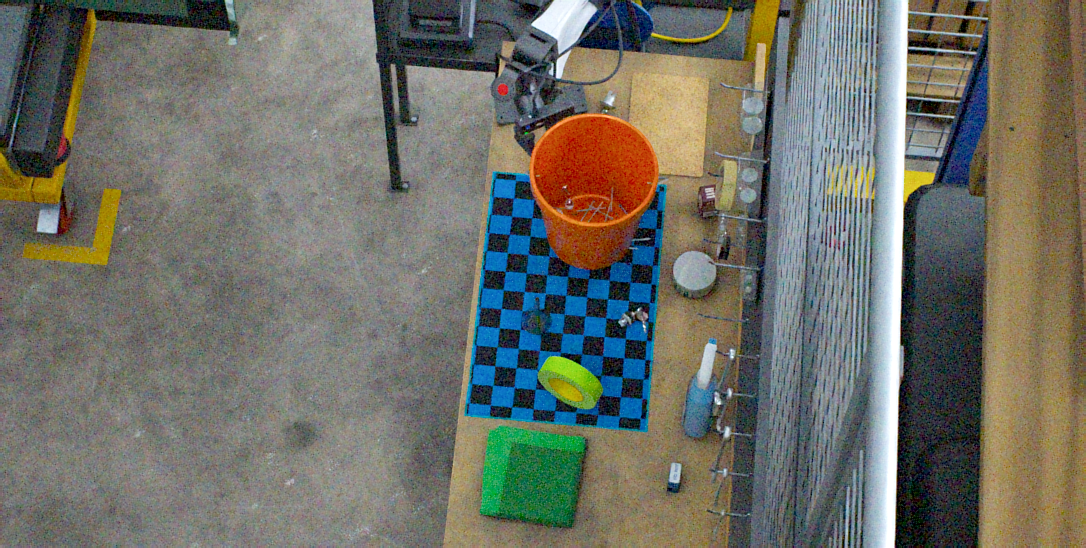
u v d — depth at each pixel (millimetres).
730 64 5091
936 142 6041
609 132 4746
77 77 5815
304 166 5996
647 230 4905
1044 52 2810
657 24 5442
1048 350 2633
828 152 4352
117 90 6093
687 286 4801
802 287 4643
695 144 4996
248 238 5901
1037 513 2544
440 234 5910
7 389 5709
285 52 6149
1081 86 2740
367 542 5539
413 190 5966
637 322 4808
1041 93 2784
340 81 6111
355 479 5610
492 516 4616
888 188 2095
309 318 5802
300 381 5725
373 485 5604
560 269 4862
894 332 2033
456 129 6048
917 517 3647
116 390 5710
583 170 4867
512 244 4887
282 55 6145
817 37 4742
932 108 6087
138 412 5684
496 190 4945
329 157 6008
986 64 3882
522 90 4761
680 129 5012
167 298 5824
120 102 6077
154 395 5705
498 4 5464
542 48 4761
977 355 3815
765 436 3942
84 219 5922
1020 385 2613
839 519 3619
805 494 4205
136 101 6079
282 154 6011
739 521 4186
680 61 5093
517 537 4597
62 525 5551
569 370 4613
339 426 5672
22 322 5791
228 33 6175
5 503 5575
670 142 4998
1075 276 2675
